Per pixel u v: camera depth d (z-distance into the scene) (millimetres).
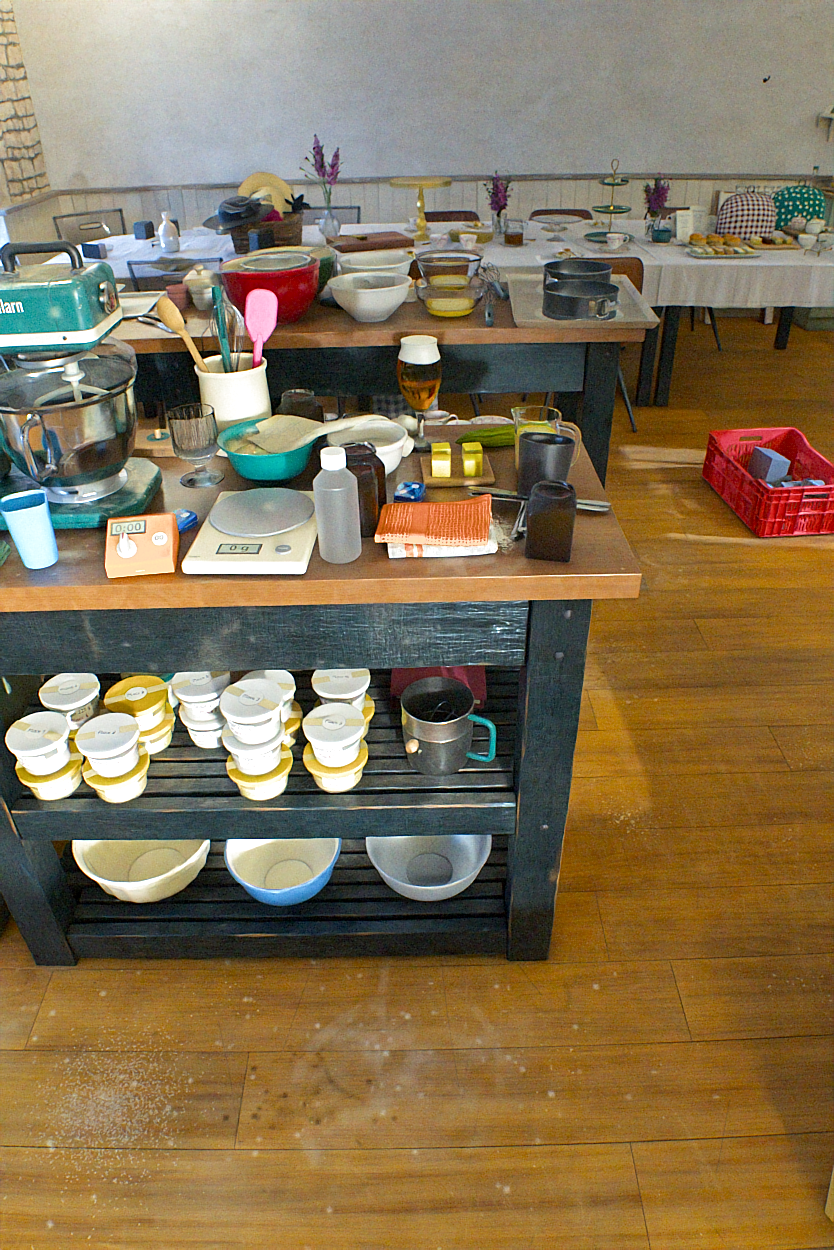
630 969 1685
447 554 1183
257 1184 1361
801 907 1796
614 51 5047
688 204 5520
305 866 1789
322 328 2231
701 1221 1298
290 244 4222
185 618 1237
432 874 1770
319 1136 1426
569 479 1399
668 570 2994
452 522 1221
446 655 1282
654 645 2616
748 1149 1387
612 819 2024
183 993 1659
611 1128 1426
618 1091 1480
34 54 5009
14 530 1137
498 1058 1538
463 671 1720
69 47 4994
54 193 5327
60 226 5494
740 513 3324
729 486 3535
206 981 1681
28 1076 1515
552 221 4578
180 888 1682
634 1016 1600
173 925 1678
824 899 1811
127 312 2443
